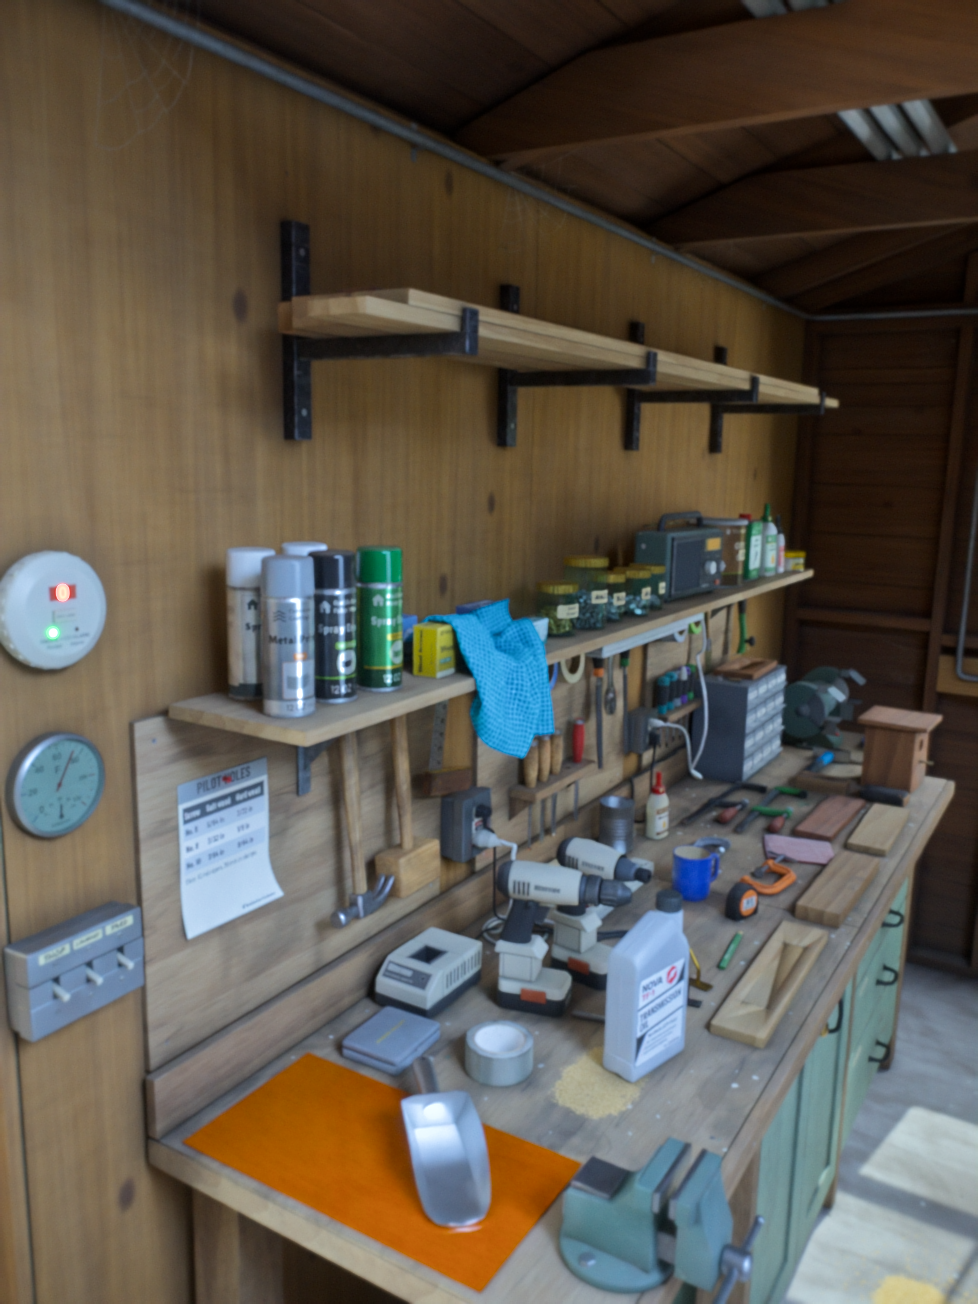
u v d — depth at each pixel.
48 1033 1.219
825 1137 2.434
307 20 1.485
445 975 1.743
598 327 2.328
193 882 1.443
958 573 3.659
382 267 1.658
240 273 1.404
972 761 3.728
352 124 1.560
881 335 3.673
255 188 1.409
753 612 3.573
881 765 2.982
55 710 1.234
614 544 2.534
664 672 2.888
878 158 2.324
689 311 2.772
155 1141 1.420
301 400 1.499
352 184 1.575
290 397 1.493
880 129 2.214
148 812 1.360
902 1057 3.248
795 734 3.464
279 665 1.274
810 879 2.340
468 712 2.040
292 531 1.550
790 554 3.086
